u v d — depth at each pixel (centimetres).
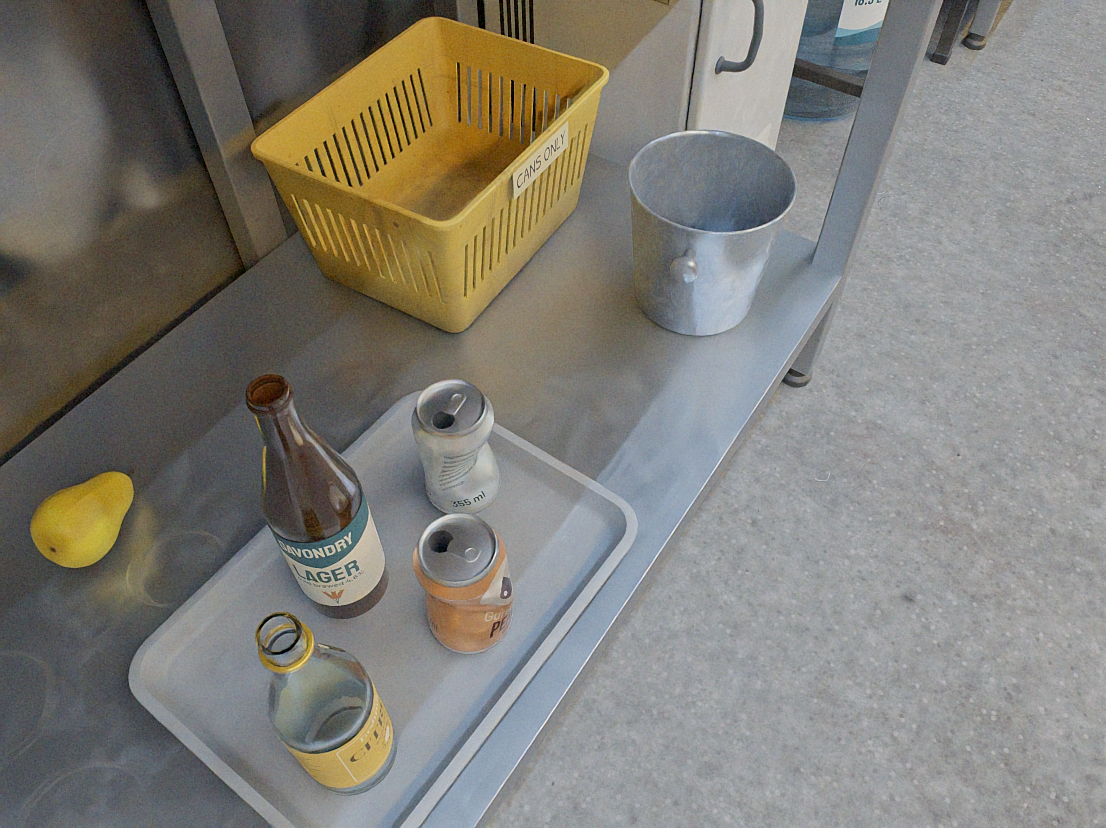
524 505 74.9
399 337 87.8
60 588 70.2
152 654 64.9
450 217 99.2
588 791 79.2
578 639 67.5
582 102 84.4
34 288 84.5
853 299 119.3
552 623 67.8
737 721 83.1
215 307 90.6
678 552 94.8
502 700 62.3
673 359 85.8
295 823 57.3
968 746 81.3
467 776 61.1
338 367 85.3
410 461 77.8
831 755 81.0
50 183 80.1
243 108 88.8
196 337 87.9
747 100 113.4
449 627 63.5
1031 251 125.6
